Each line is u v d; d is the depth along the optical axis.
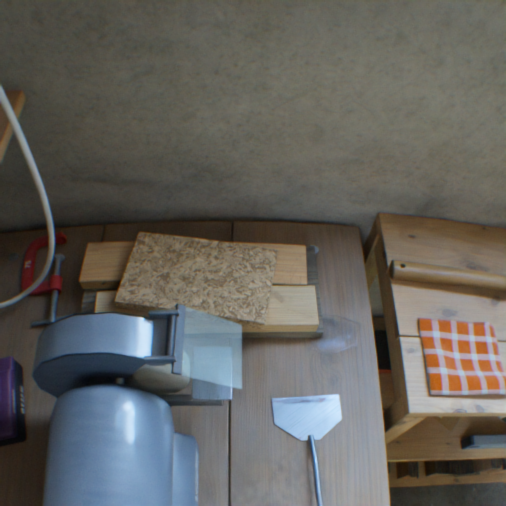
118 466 0.358
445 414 0.577
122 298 0.553
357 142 0.532
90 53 0.395
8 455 0.542
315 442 0.570
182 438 0.498
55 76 0.416
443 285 0.632
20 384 0.556
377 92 0.453
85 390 0.375
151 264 0.570
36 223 0.662
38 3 0.348
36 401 0.566
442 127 0.496
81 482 0.347
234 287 0.565
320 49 0.402
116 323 0.368
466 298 0.628
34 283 0.561
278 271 0.597
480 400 0.579
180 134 0.517
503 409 0.578
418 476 1.420
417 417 0.588
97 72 0.417
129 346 0.367
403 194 0.628
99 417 0.364
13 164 0.533
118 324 0.368
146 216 0.675
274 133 0.521
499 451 0.936
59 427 0.370
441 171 0.573
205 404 0.483
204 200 0.646
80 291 0.618
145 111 0.476
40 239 0.632
